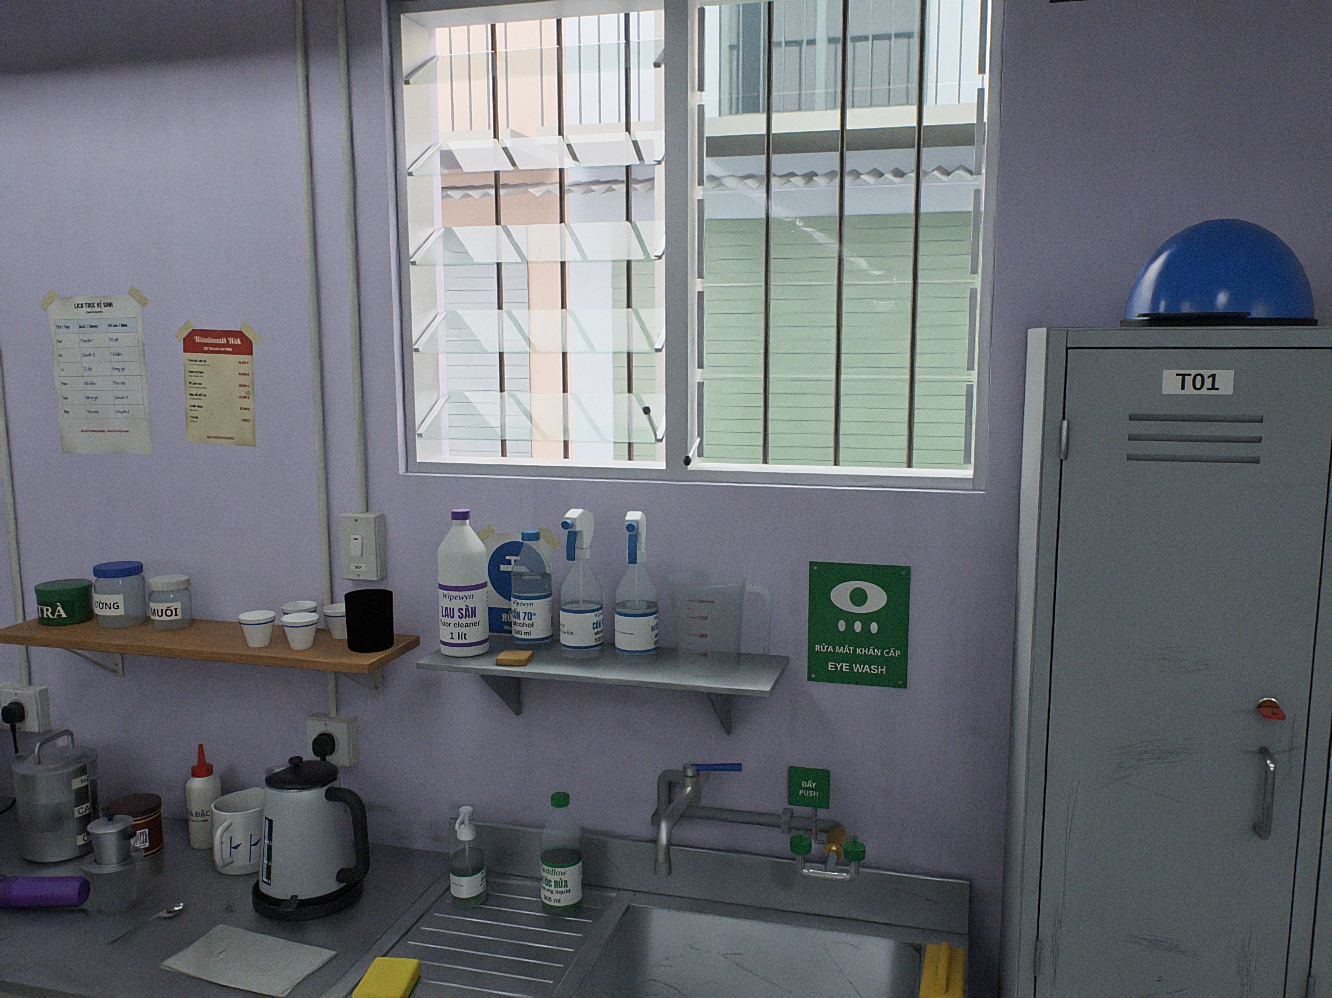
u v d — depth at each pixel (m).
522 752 2.006
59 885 1.855
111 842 1.827
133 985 1.650
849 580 1.801
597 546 1.911
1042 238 1.654
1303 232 1.564
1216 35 1.557
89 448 2.157
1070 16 1.602
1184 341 1.209
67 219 2.095
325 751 2.043
